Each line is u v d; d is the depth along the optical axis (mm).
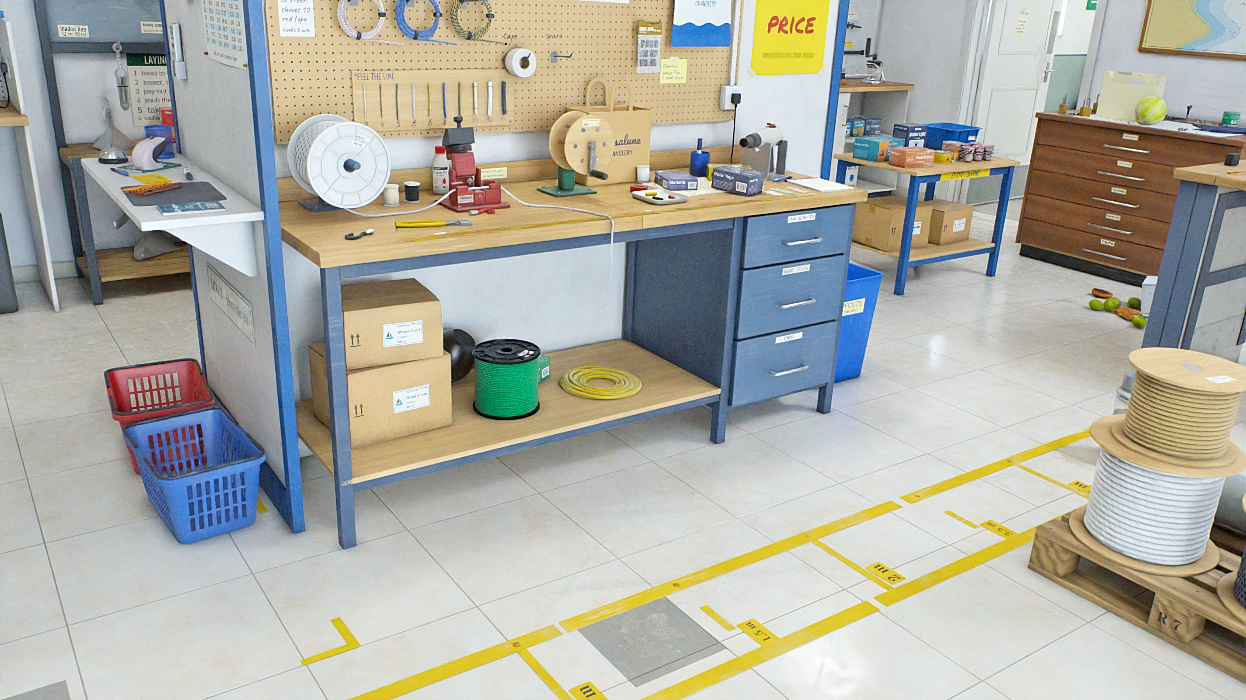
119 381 3420
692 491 3237
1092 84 6565
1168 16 6079
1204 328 4299
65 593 2583
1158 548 2629
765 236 3363
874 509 3169
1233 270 4272
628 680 2349
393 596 2628
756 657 2445
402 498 3120
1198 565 2650
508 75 3320
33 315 4586
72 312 4645
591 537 2945
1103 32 6447
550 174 3525
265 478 3080
